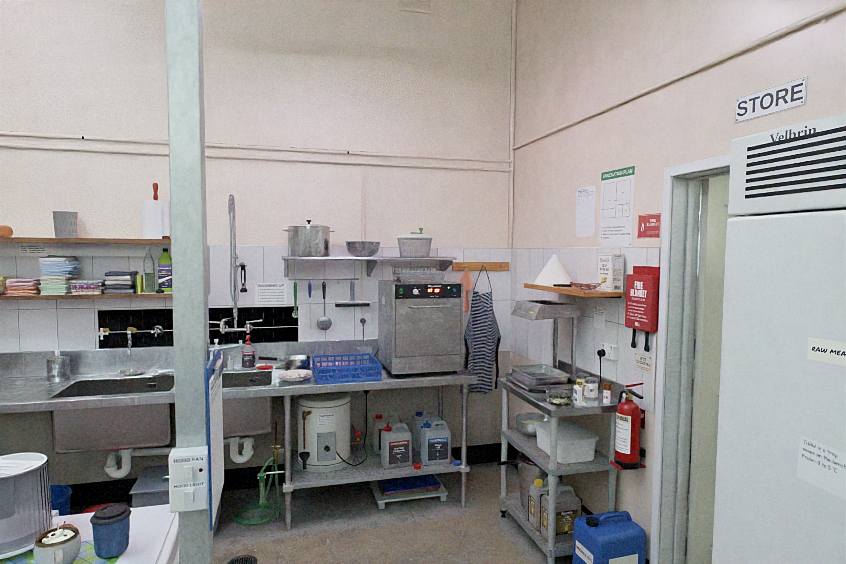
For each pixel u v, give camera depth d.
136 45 3.425
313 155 3.764
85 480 3.511
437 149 4.002
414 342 3.423
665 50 2.520
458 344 3.505
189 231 1.052
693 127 2.355
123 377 3.352
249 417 3.164
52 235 3.370
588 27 3.142
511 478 3.988
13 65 3.256
